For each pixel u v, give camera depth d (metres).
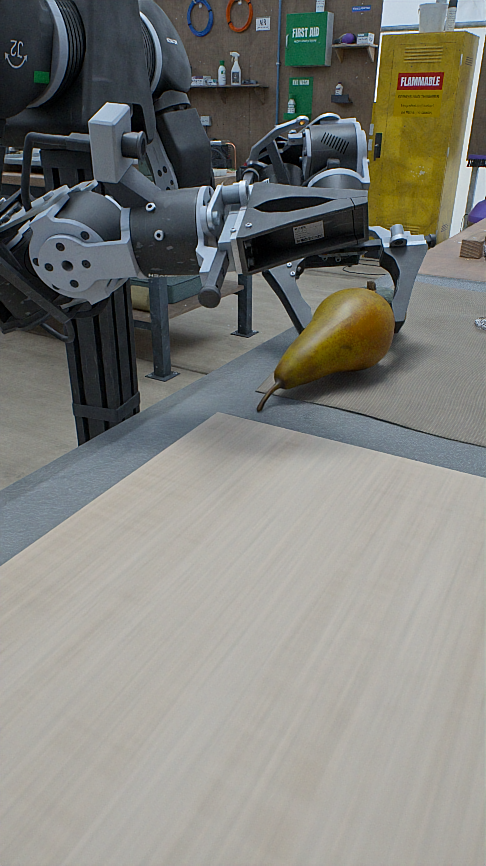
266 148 0.674
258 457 0.433
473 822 0.211
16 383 2.891
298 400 0.534
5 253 0.455
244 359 0.622
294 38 5.364
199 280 3.225
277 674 0.266
